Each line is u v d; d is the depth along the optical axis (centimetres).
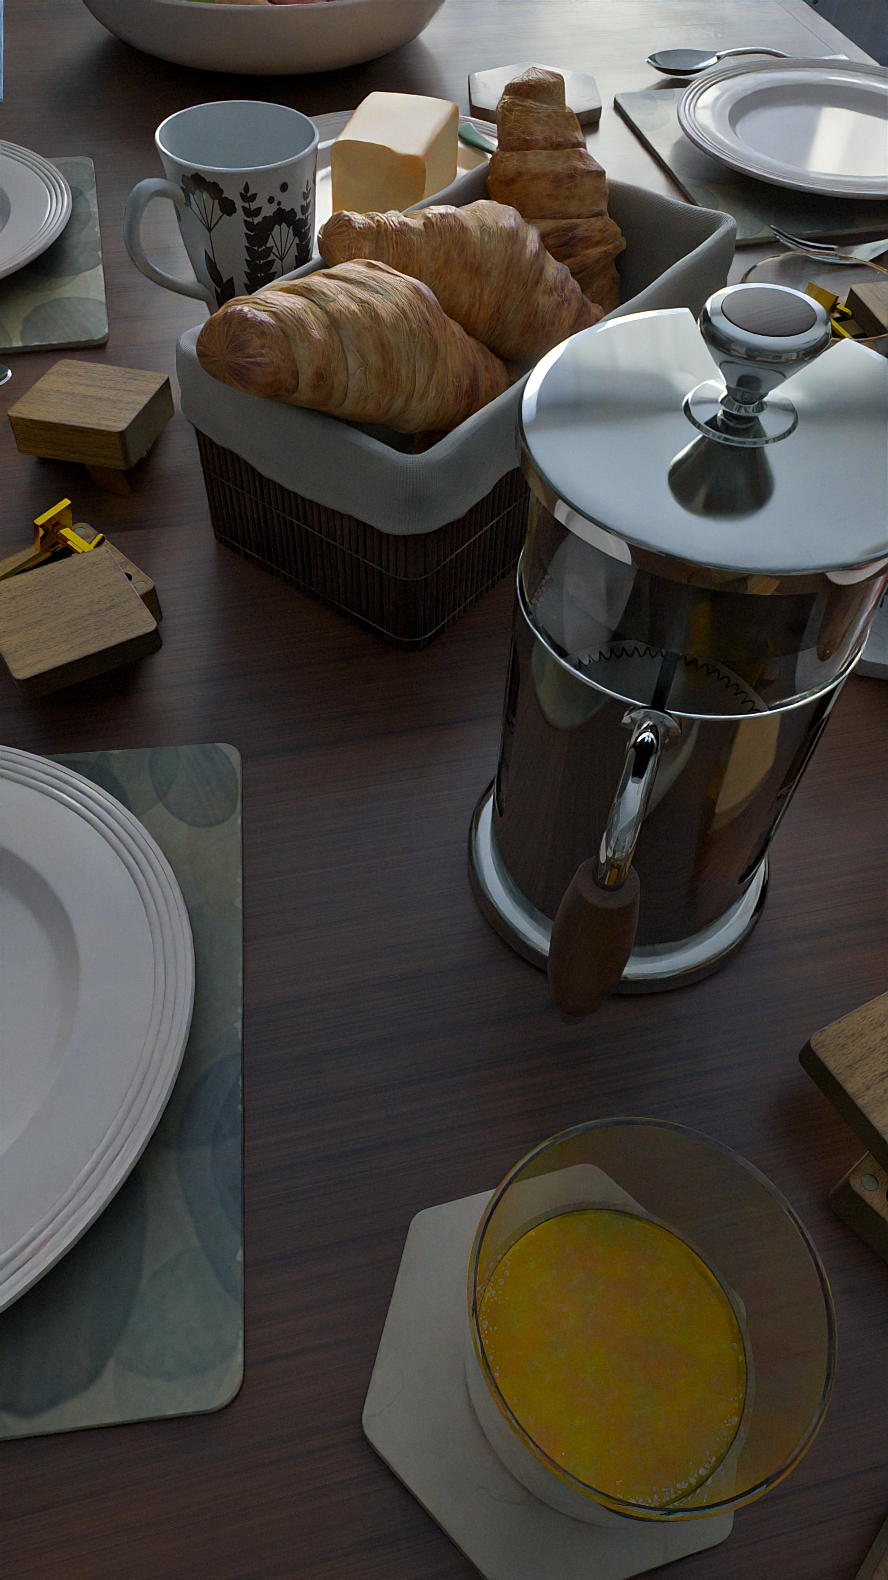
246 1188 33.6
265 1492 28.9
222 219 56.4
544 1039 36.9
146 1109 32.6
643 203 53.8
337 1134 34.7
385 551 44.0
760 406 25.3
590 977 27.6
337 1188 33.7
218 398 44.2
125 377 54.0
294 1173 34.0
